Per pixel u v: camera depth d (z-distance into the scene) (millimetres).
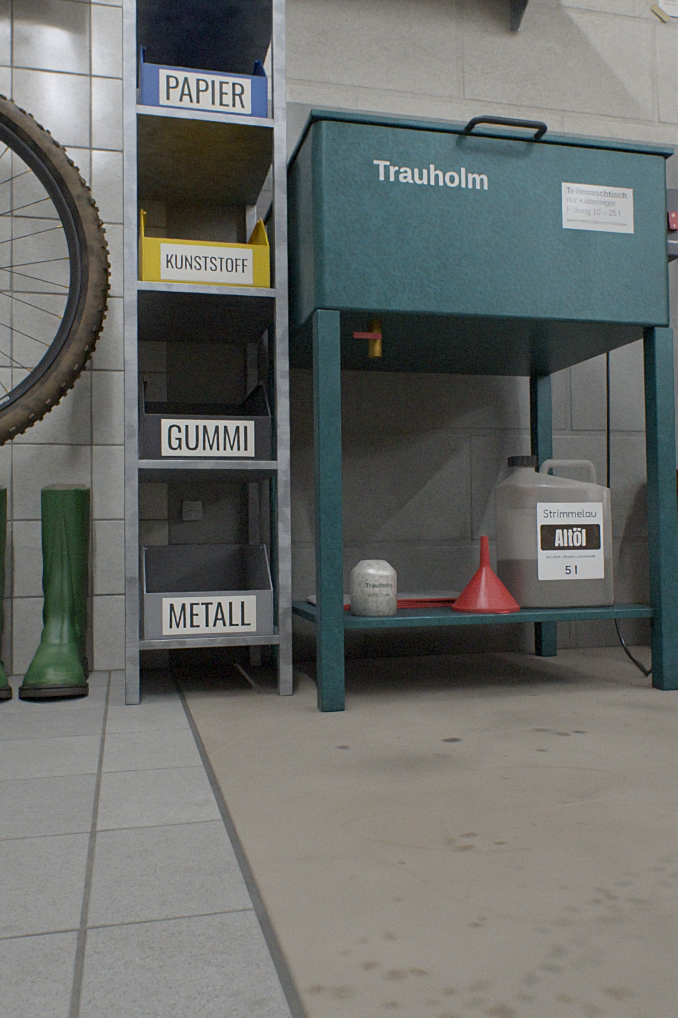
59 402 1601
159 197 1759
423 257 1356
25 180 1727
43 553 1586
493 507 1944
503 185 1393
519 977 512
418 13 1944
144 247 1412
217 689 1503
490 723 1204
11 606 1692
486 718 1237
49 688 1394
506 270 1389
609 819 793
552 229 1412
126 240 1398
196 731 1186
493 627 1934
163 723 1232
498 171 1392
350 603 1408
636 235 1449
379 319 1382
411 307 1348
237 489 1806
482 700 1372
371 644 1864
